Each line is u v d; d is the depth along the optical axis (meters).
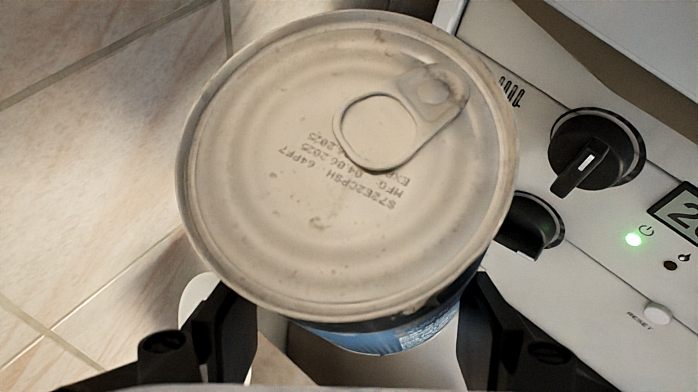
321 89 0.131
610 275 0.279
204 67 0.236
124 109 0.211
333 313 0.106
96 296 0.287
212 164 0.125
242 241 0.116
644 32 0.152
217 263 0.114
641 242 0.250
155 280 0.334
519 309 0.362
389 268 0.109
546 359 0.106
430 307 0.121
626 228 0.251
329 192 0.119
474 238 0.109
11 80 0.161
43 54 0.164
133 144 0.229
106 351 0.342
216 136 0.128
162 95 0.224
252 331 0.149
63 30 0.165
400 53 0.131
